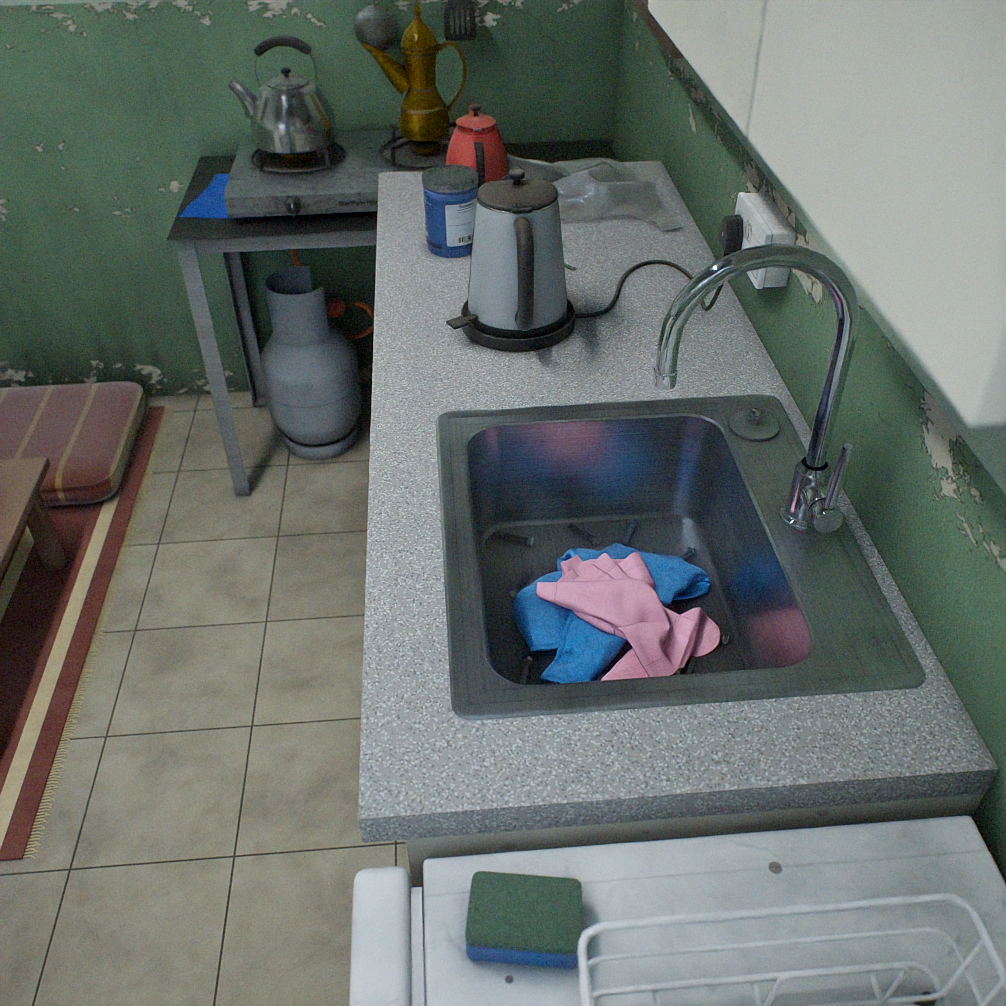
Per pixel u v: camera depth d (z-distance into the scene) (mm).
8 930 1732
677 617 1273
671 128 2004
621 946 833
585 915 854
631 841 957
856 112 507
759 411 1331
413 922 868
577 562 1332
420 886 979
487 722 976
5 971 1677
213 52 2412
